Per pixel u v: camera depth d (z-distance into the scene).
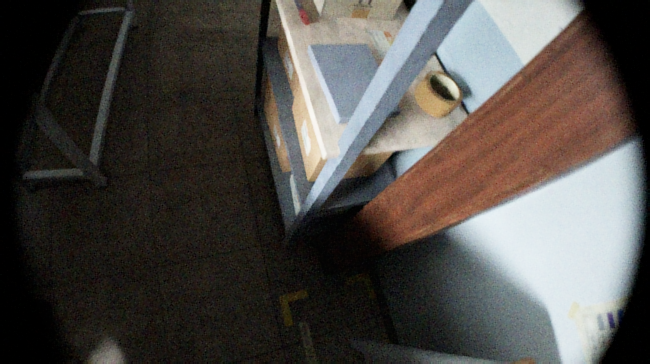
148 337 1.020
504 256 0.666
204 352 1.060
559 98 0.299
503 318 0.686
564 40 0.276
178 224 1.217
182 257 1.172
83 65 1.359
